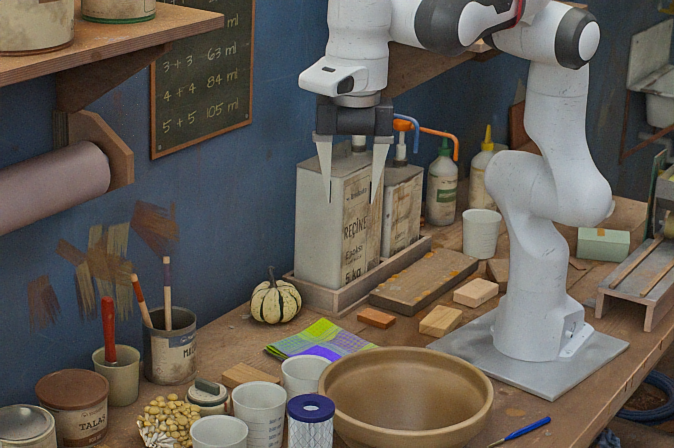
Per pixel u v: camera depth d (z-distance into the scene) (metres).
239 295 2.419
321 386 1.830
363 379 1.953
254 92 2.321
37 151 1.805
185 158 2.163
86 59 1.469
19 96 1.744
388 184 2.476
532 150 3.602
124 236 2.042
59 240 1.892
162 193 2.122
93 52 1.479
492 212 2.728
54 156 1.696
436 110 3.064
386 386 1.971
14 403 1.854
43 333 1.895
